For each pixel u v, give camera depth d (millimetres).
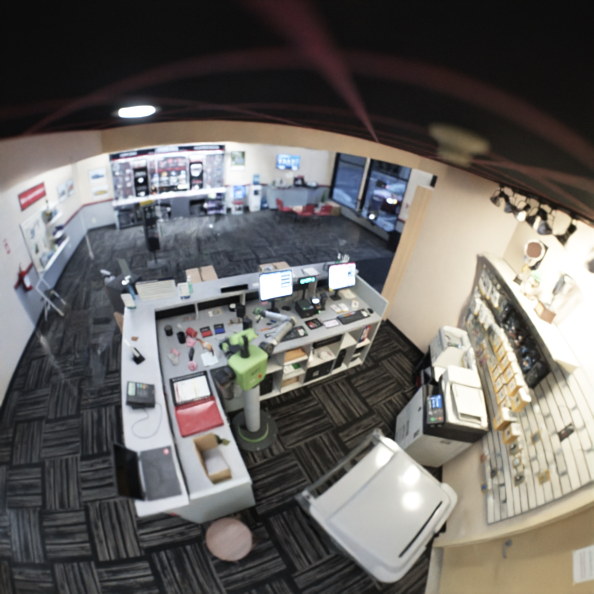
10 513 879
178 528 1597
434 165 2792
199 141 1666
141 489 984
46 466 1535
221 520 1297
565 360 1032
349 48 194
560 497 721
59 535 1043
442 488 1297
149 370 1673
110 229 6582
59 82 172
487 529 1158
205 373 2046
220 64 272
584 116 104
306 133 2033
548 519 710
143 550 1312
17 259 2485
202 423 1695
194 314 2656
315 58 239
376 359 3770
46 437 1790
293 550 1627
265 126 1832
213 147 6715
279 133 1928
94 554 1077
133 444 1205
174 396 1827
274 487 2133
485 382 2153
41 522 1036
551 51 59
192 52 212
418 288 3727
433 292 3485
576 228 842
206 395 1840
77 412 2207
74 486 1530
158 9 92
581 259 1145
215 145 6703
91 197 5849
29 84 126
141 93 411
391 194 7161
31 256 2949
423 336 3809
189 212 7510
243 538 1221
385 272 6184
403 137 1125
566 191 521
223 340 2420
